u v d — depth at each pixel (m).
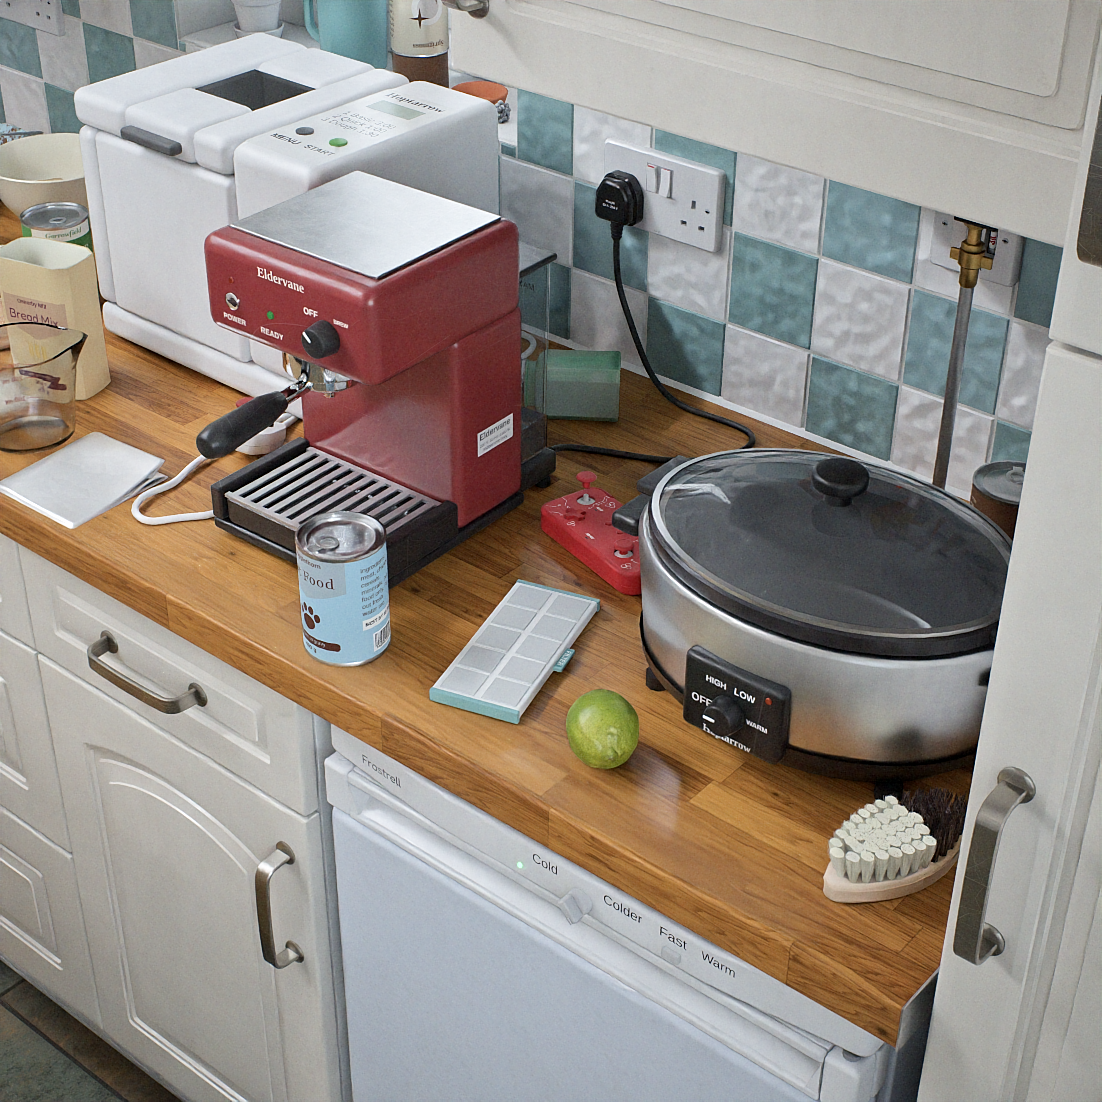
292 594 1.636
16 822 2.103
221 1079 2.049
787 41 1.240
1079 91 1.121
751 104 1.277
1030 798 1.108
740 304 1.870
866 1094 1.359
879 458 1.837
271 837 1.734
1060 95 1.129
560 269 2.013
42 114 2.527
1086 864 1.109
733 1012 1.423
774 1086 1.398
